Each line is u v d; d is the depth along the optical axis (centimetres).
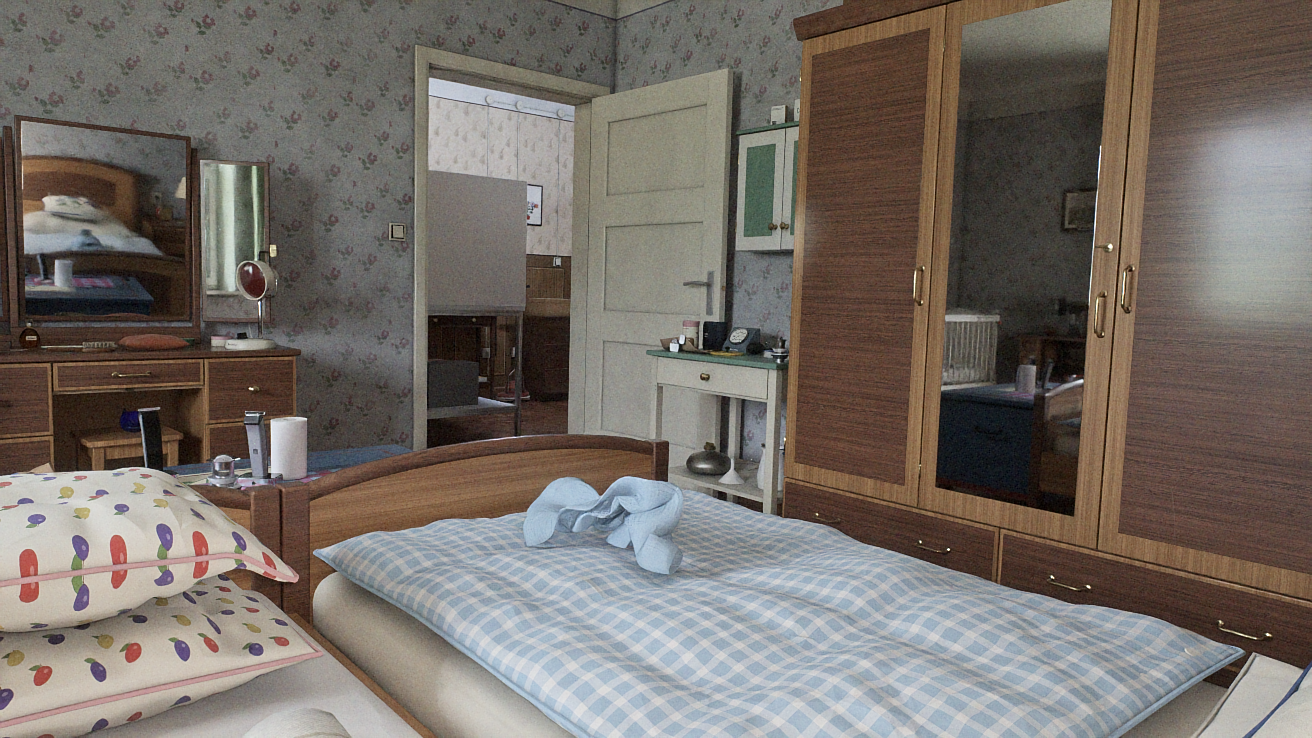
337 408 395.8
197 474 200.1
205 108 349.8
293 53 370.0
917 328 277.9
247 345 327.4
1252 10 206.1
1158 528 225.8
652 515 137.3
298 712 91.5
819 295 306.9
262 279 332.7
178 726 100.2
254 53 359.9
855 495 298.6
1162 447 224.4
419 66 405.4
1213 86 212.7
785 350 330.7
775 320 399.2
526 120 768.2
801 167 311.3
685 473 376.5
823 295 305.6
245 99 359.2
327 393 392.2
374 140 396.3
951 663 104.1
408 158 407.6
